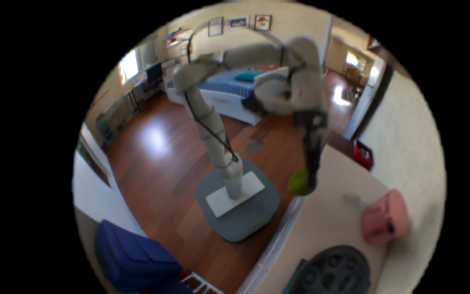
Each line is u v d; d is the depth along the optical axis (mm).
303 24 672
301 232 355
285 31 900
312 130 229
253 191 881
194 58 1766
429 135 152
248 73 1261
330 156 494
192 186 1208
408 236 227
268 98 1531
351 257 297
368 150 829
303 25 690
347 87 3461
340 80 3910
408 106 293
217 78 1419
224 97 1437
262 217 817
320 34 730
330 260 308
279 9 489
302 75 199
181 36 1128
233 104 1479
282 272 302
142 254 472
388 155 560
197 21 765
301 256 324
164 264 627
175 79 245
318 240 345
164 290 486
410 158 327
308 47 157
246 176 929
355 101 2541
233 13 658
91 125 776
